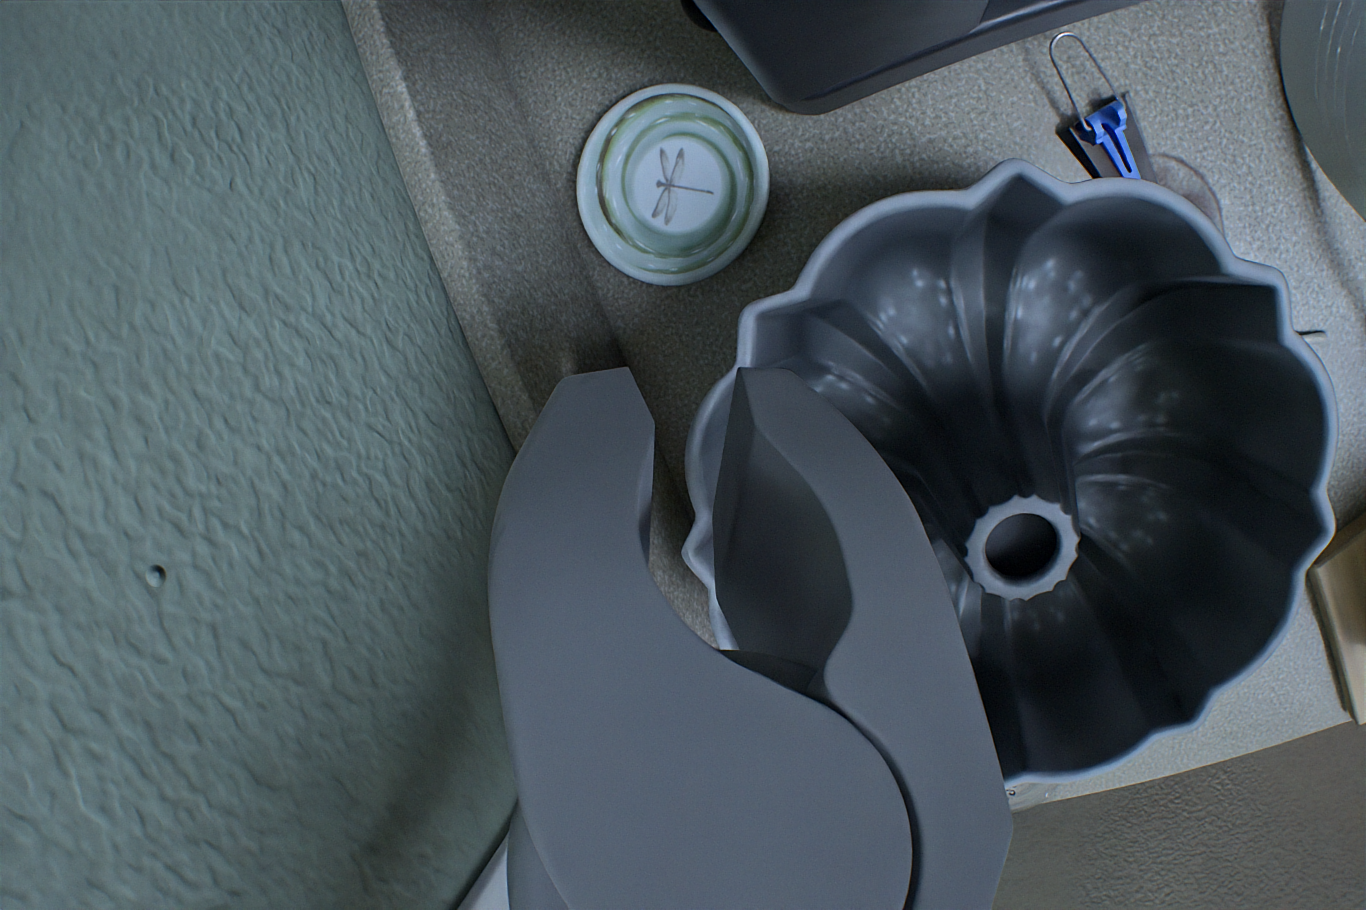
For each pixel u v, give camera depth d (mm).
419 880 146
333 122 191
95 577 96
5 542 80
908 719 74
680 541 324
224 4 147
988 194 161
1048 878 704
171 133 129
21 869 63
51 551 88
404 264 215
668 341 314
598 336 303
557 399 122
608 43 266
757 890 59
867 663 79
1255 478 187
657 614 83
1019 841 792
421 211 221
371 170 207
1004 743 247
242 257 150
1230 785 658
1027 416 233
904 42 172
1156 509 247
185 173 133
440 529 201
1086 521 264
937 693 77
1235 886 522
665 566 302
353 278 190
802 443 112
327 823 129
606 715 73
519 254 255
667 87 245
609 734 71
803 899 59
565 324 277
